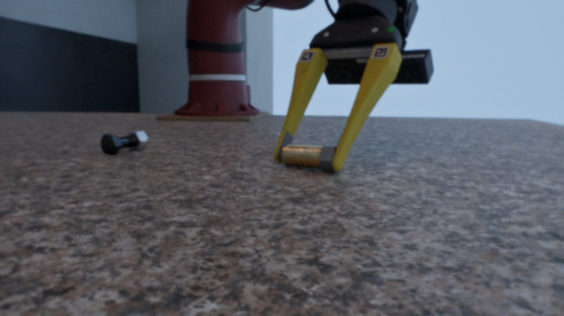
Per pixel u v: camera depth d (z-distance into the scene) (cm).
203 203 25.4
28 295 14.1
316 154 34.7
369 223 21.7
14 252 17.7
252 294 14.2
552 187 29.6
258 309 13.3
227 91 91.0
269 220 22.2
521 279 15.3
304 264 16.7
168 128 71.7
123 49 441.0
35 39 316.3
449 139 57.2
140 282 15.1
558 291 14.4
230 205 25.0
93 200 26.0
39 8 319.3
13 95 297.1
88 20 379.9
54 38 336.7
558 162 39.7
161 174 33.9
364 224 21.6
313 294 14.2
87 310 13.1
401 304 13.6
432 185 30.2
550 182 31.2
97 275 15.6
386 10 39.8
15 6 296.3
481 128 73.1
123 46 440.8
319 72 41.5
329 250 18.1
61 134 62.6
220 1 84.3
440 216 22.9
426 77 41.9
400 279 15.4
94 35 389.7
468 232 20.3
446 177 32.9
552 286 14.8
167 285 14.9
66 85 353.2
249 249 18.2
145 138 46.8
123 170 35.4
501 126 77.1
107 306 13.4
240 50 92.9
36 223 21.5
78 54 367.6
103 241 19.1
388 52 36.3
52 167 36.7
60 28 343.3
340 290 14.5
